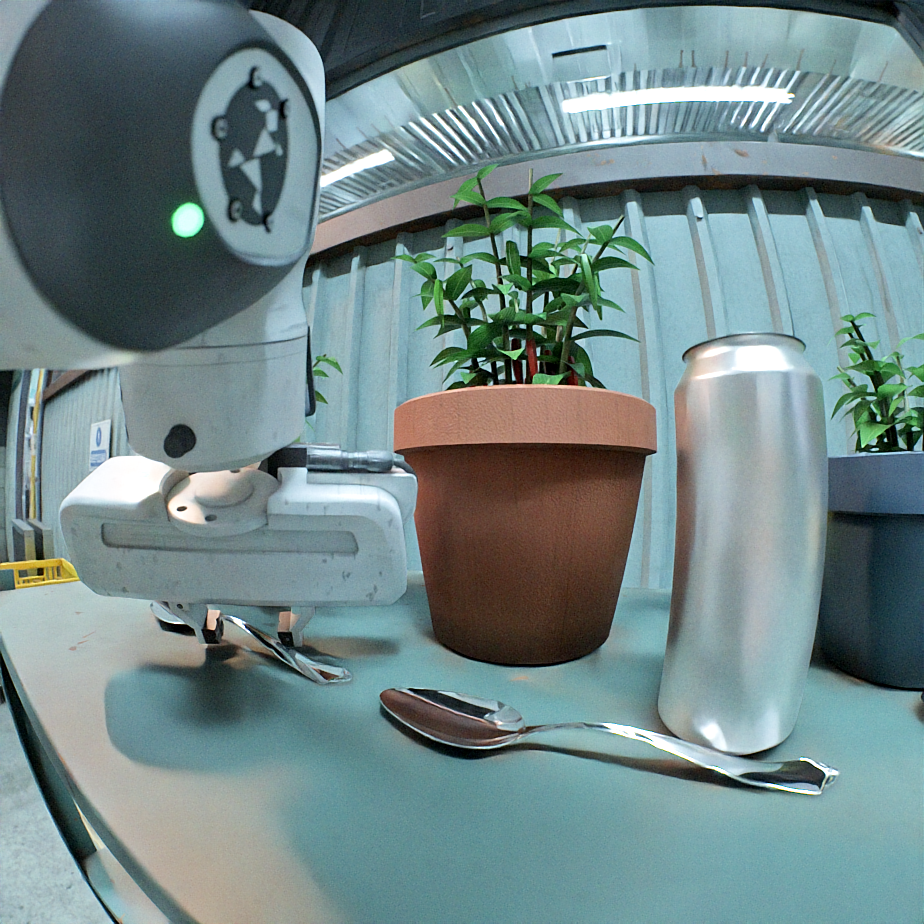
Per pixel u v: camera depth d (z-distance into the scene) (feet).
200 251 0.186
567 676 0.686
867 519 0.460
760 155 1.171
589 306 1.591
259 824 0.297
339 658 0.757
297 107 0.229
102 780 0.280
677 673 0.450
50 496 4.620
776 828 0.242
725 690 0.382
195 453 0.441
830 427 1.189
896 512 0.396
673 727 0.436
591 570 0.723
